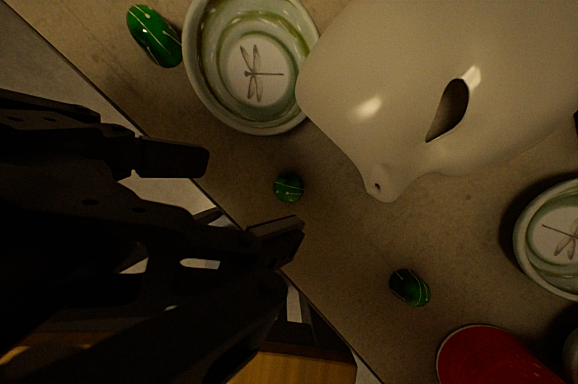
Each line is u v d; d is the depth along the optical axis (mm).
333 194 193
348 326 208
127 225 55
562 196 192
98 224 53
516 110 140
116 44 172
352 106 141
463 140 155
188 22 147
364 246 200
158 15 155
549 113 147
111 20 171
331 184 192
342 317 207
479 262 207
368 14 136
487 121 143
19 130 72
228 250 66
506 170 199
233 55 166
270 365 213
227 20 161
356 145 149
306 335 246
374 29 133
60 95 995
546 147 198
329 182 192
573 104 151
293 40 168
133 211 59
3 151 71
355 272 203
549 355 219
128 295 69
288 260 101
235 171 186
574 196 193
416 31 128
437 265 206
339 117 146
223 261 68
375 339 211
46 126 80
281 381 215
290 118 166
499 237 206
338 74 141
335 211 195
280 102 172
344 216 196
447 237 203
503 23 129
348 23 141
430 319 211
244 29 165
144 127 179
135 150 118
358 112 141
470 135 151
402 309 209
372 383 1231
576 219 197
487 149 157
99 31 171
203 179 185
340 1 177
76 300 60
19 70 982
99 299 66
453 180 198
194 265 1106
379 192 163
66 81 991
